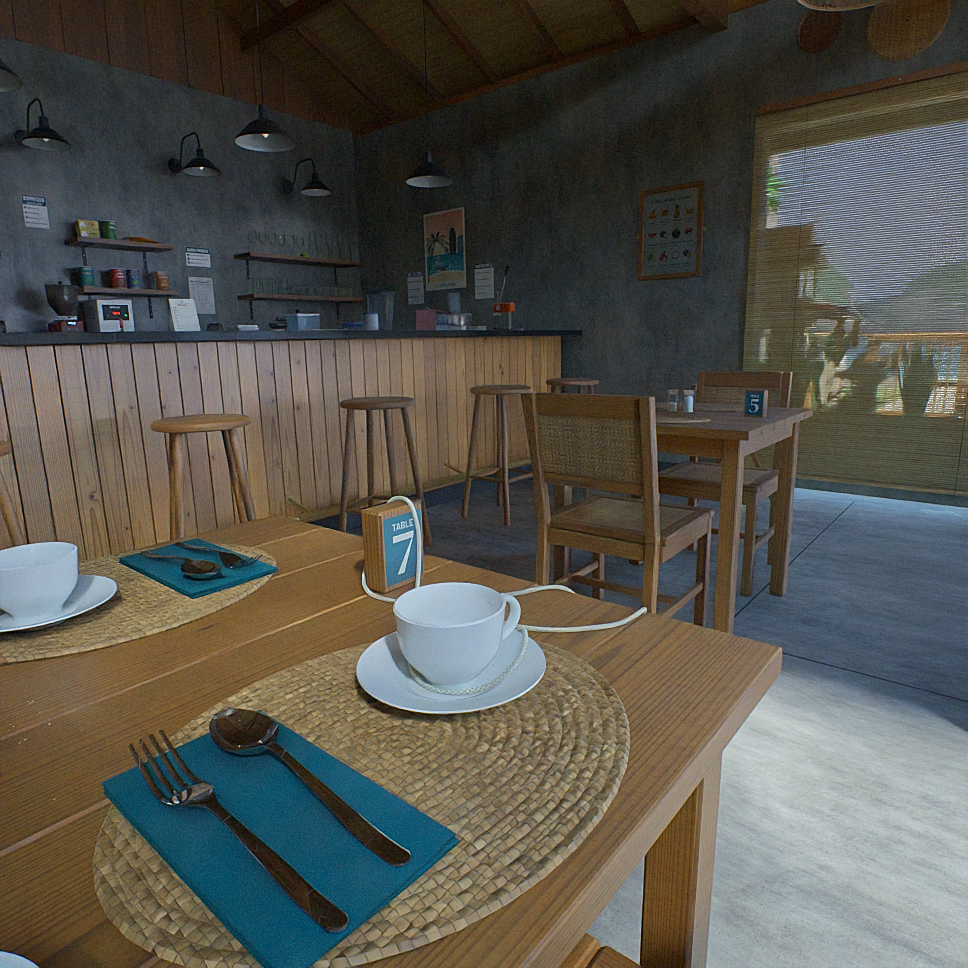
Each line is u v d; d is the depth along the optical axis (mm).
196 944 293
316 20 5119
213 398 2956
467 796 389
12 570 606
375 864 328
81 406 2539
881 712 1772
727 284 4332
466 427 4330
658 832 393
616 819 374
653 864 605
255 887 315
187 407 2868
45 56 4350
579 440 1935
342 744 442
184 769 401
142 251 4987
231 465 2606
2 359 2319
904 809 1402
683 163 4375
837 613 2418
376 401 2958
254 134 3483
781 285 4065
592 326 5039
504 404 3623
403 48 5187
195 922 304
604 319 4962
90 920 312
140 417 2719
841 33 3666
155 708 501
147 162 4945
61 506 2525
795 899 1184
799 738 1669
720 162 4221
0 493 1865
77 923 310
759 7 3909
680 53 4256
